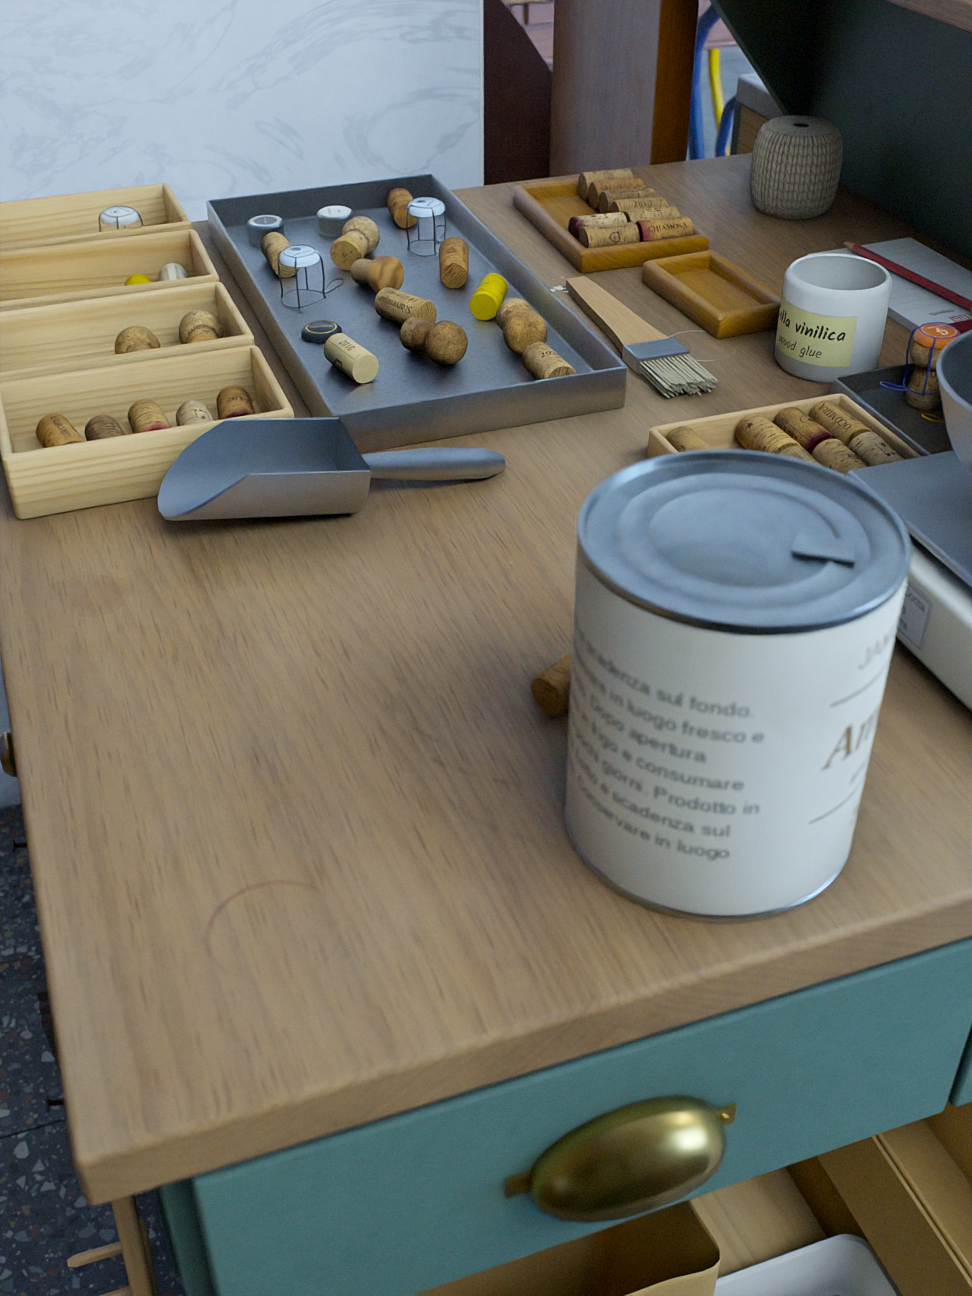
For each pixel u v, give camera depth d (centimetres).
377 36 152.8
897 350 101.3
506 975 55.6
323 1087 51.5
